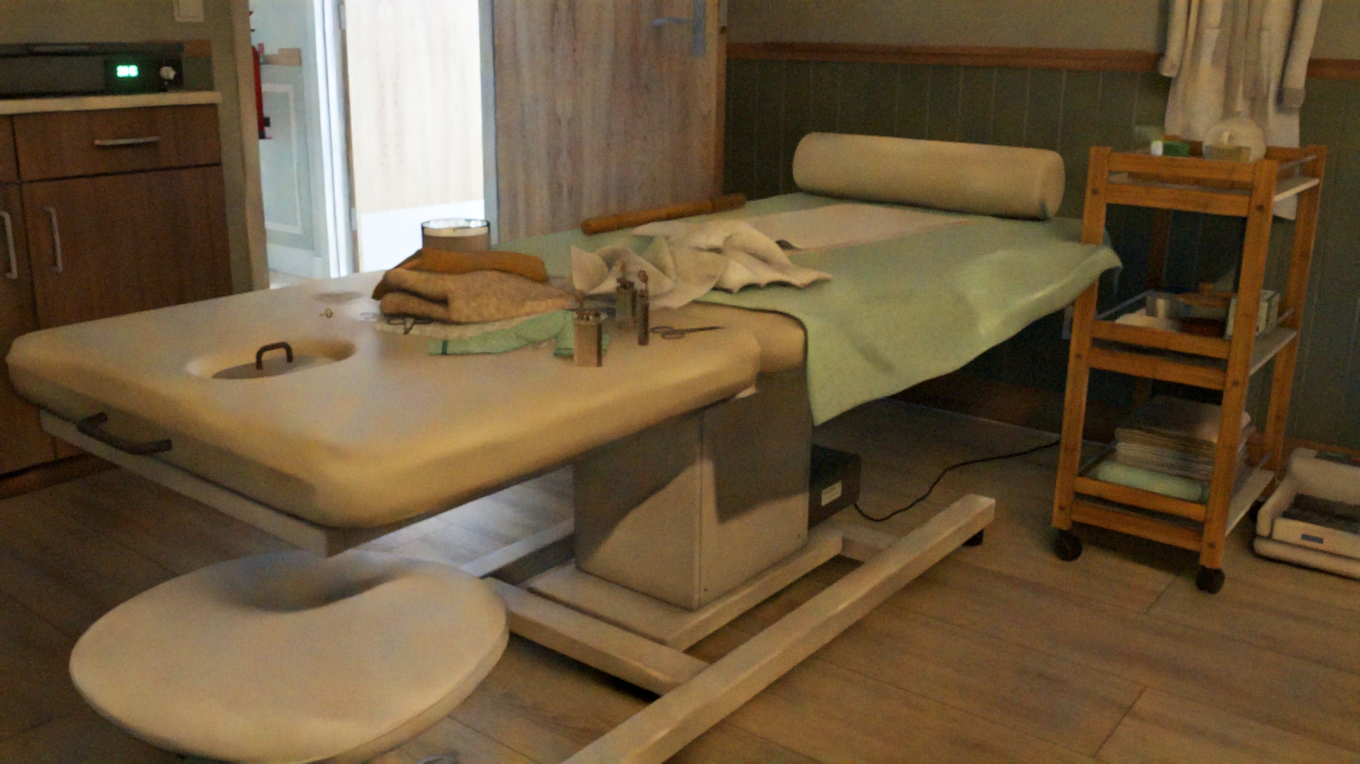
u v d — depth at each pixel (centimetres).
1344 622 206.3
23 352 137.7
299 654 109.2
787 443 202.9
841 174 262.8
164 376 125.5
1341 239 254.9
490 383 124.6
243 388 121.7
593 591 196.1
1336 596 216.3
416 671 105.9
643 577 194.3
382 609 118.6
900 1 307.1
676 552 188.6
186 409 116.3
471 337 140.9
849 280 178.8
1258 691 183.9
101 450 133.2
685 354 138.5
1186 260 276.4
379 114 479.8
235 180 312.3
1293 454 248.7
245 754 100.1
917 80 308.5
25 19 262.4
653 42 332.6
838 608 192.5
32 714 172.6
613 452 192.5
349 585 124.2
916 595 216.1
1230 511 223.7
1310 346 263.4
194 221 270.0
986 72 296.6
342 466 103.3
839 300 165.2
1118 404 293.7
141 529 239.3
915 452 291.6
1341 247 255.2
